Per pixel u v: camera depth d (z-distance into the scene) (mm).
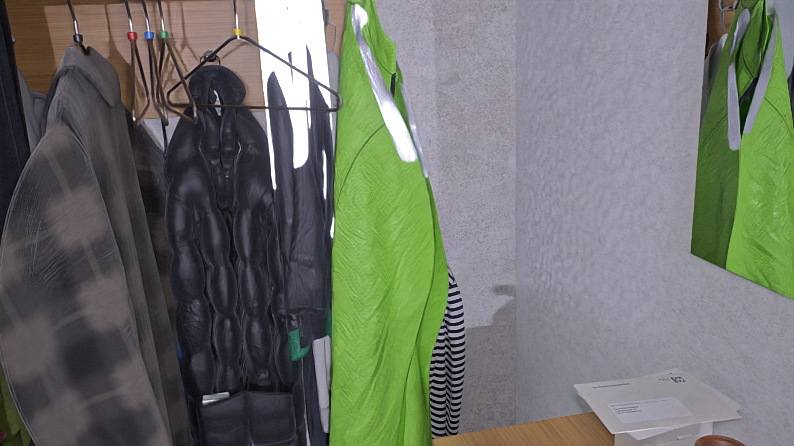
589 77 1148
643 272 1042
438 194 1482
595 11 1107
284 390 1316
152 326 1225
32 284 785
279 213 1084
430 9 1380
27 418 798
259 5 1045
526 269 1510
